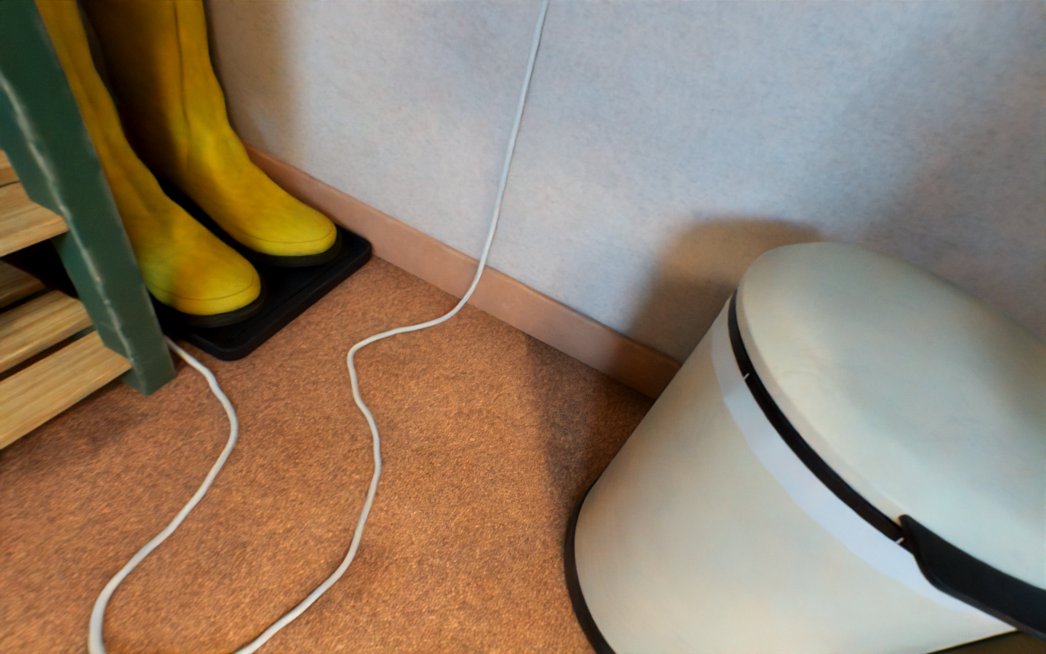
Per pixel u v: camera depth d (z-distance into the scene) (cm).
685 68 45.9
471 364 64.9
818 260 31.6
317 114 64.1
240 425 50.9
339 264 69.6
